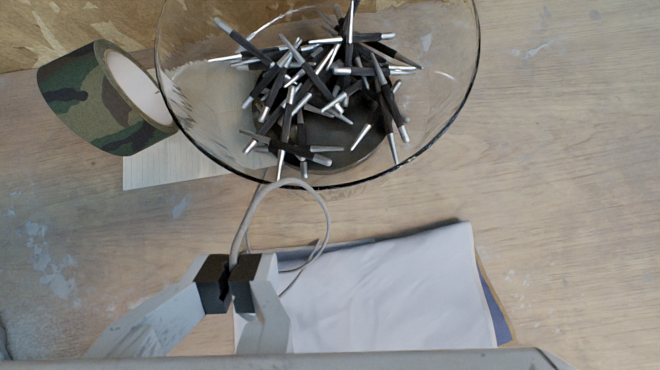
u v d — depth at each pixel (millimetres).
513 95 310
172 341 85
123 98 228
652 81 306
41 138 328
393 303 267
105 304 284
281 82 268
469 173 294
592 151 293
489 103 310
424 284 269
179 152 315
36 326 283
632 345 254
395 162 254
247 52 271
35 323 284
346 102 279
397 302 267
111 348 66
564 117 302
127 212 304
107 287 288
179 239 295
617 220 277
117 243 297
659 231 273
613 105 302
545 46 321
